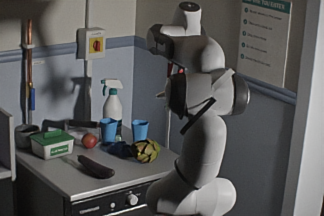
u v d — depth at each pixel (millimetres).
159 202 1786
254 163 2491
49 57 2751
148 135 3031
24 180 2521
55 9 2698
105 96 2992
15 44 2633
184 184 1749
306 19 2157
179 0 2689
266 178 2451
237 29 2444
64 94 2854
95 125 2701
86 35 2748
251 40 2387
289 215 2372
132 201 2367
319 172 2373
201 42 1732
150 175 2426
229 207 1843
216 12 2521
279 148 2371
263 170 2457
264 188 2468
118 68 2989
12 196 2475
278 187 2407
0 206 2604
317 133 2291
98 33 2779
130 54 3007
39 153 2515
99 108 2992
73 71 2846
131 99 3089
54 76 2795
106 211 2335
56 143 2500
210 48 1705
